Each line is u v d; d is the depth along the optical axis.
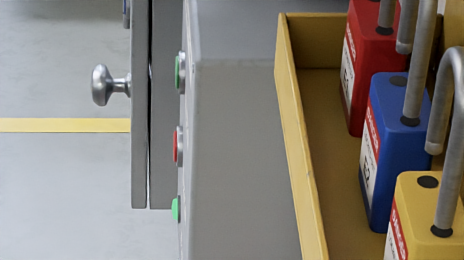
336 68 0.566
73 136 2.719
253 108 0.767
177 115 1.051
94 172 2.626
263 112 0.769
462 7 0.519
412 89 0.446
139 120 1.053
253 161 0.791
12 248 2.443
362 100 0.515
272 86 0.757
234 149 0.785
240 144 0.783
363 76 0.508
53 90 2.848
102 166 2.641
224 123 0.773
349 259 0.470
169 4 0.987
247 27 0.775
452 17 0.535
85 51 2.971
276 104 0.765
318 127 0.532
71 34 3.026
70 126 2.744
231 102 0.764
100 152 2.678
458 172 0.393
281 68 0.540
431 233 0.410
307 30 0.553
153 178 1.090
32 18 3.077
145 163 1.081
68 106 2.802
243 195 0.807
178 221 0.954
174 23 0.997
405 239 0.420
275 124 0.774
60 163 2.647
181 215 0.937
